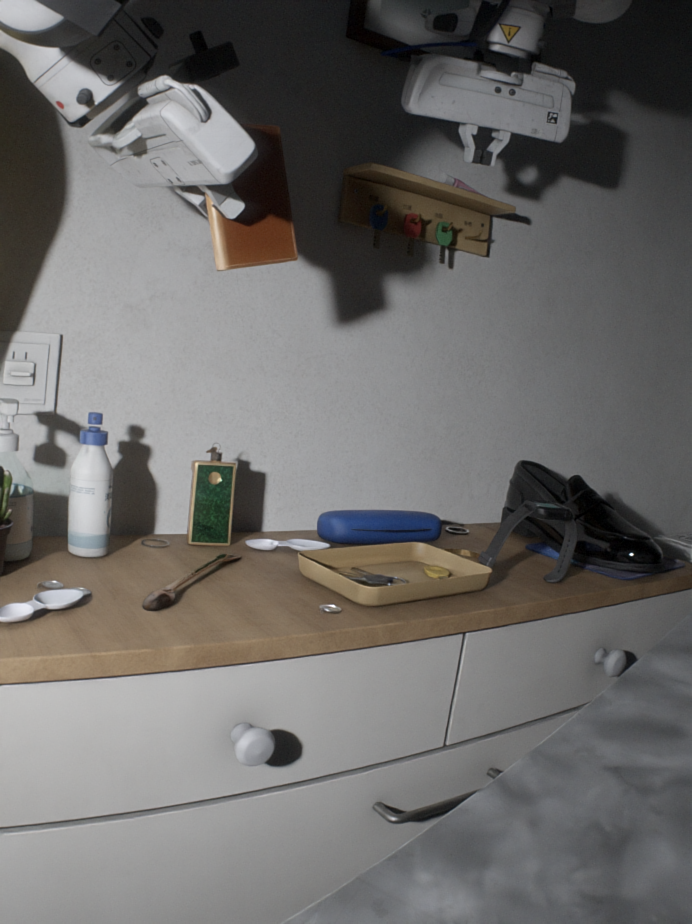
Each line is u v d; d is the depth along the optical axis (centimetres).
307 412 91.9
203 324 82.3
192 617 58.9
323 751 62.7
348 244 90.5
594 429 122.7
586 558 89.0
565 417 118.0
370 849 68.7
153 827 54.6
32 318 71.6
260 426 88.8
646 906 27.3
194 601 62.7
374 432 97.9
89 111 49.4
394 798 68.9
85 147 70.6
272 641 57.1
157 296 78.7
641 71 115.6
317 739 62.1
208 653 54.2
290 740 60.5
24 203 68.5
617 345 122.5
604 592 79.9
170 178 55.3
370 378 96.0
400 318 96.8
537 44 72.1
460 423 105.8
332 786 64.1
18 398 71.6
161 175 56.0
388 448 99.7
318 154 85.7
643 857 31.2
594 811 35.5
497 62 95.8
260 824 60.5
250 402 87.4
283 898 63.8
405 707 67.0
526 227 106.1
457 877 29.6
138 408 80.1
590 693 83.6
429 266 97.8
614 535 87.7
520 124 78.6
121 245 75.3
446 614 67.2
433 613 67.1
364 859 68.5
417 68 73.8
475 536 100.5
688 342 135.0
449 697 70.0
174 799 55.3
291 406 90.5
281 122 82.2
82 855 51.4
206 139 46.7
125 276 76.3
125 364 78.3
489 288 104.2
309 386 91.4
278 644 57.4
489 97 76.2
